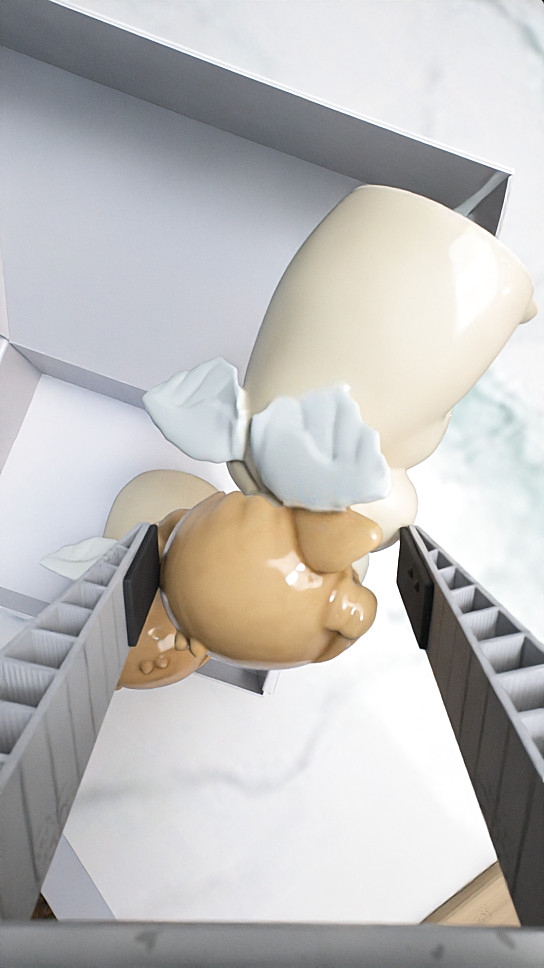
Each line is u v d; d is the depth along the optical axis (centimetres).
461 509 43.0
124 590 14.0
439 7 47.0
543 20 47.4
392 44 46.5
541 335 44.7
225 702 40.6
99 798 39.5
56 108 26.3
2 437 39.4
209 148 26.0
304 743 40.6
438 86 46.3
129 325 33.1
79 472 41.4
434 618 13.9
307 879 39.7
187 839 39.5
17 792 8.5
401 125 45.8
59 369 38.7
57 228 30.2
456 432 43.5
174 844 39.4
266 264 28.9
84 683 11.3
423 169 21.8
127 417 42.1
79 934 5.3
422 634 14.4
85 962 5.1
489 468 43.4
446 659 12.9
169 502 36.0
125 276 31.1
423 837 40.4
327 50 46.1
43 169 28.3
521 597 42.5
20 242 31.2
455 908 39.0
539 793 8.4
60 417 41.8
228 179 26.7
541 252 45.4
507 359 44.4
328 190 26.1
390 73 46.2
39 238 30.8
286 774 40.3
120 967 5.1
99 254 30.6
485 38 47.0
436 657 13.7
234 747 40.3
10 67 25.7
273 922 5.6
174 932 5.4
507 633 12.3
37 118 26.8
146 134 26.2
